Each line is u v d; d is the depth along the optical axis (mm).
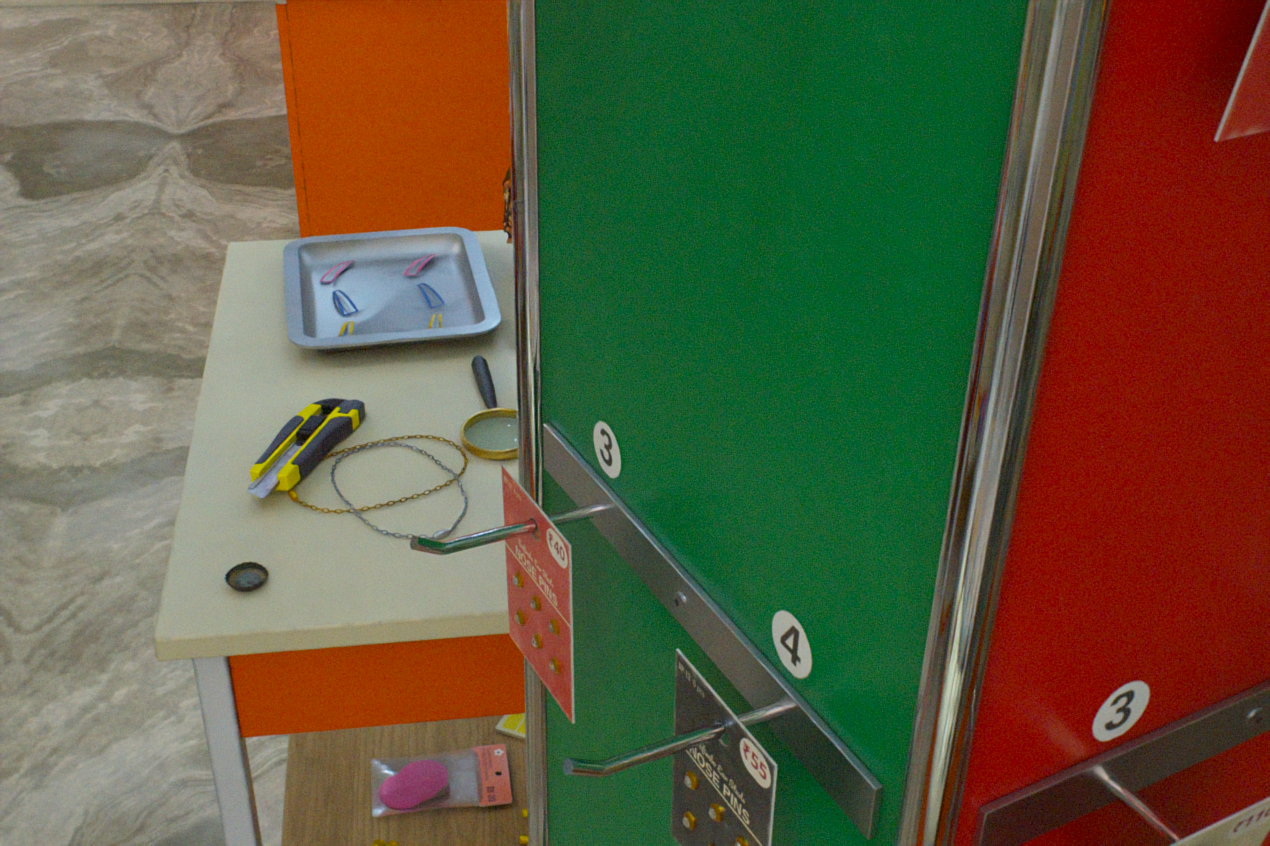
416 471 1237
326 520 1176
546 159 507
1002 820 405
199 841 1877
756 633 453
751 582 448
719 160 405
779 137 376
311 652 1110
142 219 3451
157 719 2061
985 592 346
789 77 366
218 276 3211
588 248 494
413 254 1576
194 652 1062
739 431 432
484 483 1224
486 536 510
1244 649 431
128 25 4673
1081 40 277
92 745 2016
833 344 377
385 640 1082
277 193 3592
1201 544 392
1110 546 372
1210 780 461
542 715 651
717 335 430
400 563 1131
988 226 313
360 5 2560
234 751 1143
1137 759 425
